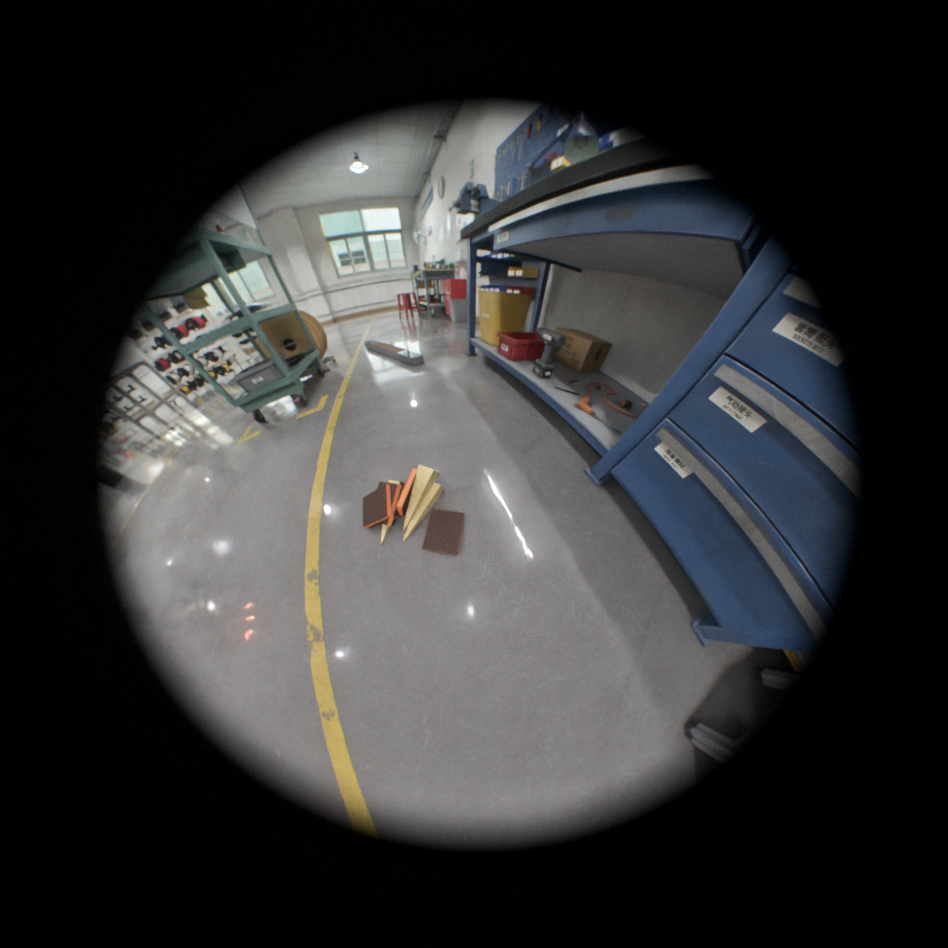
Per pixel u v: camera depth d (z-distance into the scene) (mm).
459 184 986
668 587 352
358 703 205
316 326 931
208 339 327
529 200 261
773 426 121
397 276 3698
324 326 3324
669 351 555
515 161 481
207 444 637
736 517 180
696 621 277
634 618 317
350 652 266
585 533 460
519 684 253
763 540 139
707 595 245
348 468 564
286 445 629
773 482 132
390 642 292
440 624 325
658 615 312
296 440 649
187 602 211
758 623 138
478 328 1922
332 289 3224
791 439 102
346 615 312
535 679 258
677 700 182
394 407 786
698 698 170
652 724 164
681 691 192
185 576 248
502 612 345
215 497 438
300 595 317
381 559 400
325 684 214
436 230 1960
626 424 566
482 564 410
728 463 196
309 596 320
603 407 623
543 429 720
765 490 144
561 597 363
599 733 176
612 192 138
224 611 239
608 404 643
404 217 2491
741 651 201
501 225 376
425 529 456
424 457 604
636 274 428
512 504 511
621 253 295
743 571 178
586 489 549
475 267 741
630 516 490
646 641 280
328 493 501
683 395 248
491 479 560
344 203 1758
